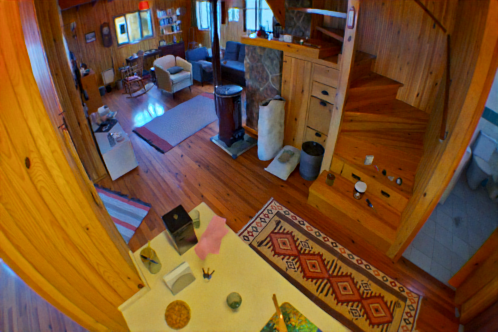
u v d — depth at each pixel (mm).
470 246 1627
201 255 968
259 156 3001
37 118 328
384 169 2046
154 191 2560
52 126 367
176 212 945
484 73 718
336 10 2674
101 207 684
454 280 1333
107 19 5075
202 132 3630
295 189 2578
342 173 2369
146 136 3579
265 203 2420
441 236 1835
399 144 2075
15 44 234
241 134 3090
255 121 3457
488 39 622
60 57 1735
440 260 1617
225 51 5972
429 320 1207
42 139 355
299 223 2186
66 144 510
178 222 902
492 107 1991
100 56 5407
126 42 5913
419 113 2224
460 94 1014
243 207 2379
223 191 2571
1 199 290
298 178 2727
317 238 2033
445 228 1906
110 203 2368
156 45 6754
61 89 1883
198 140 3439
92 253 559
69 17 4144
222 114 2939
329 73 2216
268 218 2250
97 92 3548
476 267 1117
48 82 470
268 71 2840
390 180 1969
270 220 2230
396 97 2555
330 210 2177
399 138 2174
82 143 2334
